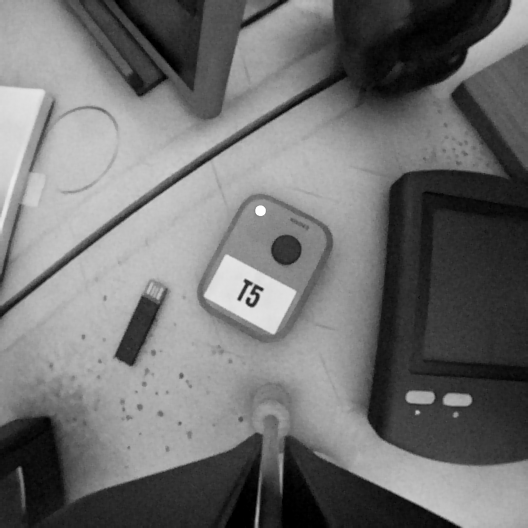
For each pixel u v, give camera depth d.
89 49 0.191
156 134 0.179
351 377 0.156
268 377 0.158
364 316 0.159
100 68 0.189
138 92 0.178
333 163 0.170
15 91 0.177
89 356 0.165
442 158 0.167
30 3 0.201
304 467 0.054
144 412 0.160
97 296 0.169
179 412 0.159
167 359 0.163
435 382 0.129
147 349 0.164
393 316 0.137
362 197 0.167
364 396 0.154
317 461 0.058
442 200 0.140
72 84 0.189
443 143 0.168
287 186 0.170
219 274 0.145
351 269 0.162
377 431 0.131
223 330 0.163
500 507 0.141
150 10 0.141
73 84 0.188
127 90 0.185
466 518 0.142
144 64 0.180
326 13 0.183
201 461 0.051
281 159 0.172
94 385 0.163
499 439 0.123
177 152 0.176
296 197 0.169
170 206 0.173
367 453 0.150
